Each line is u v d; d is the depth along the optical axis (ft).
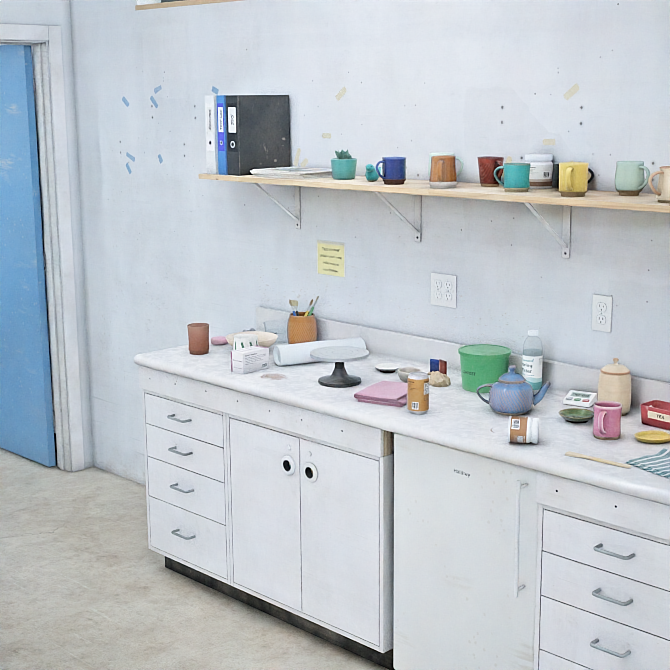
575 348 12.235
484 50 12.494
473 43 12.583
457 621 11.418
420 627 11.795
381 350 14.155
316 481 12.462
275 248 15.351
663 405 11.303
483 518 10.983
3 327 19.631
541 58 12.001
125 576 14.920
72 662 12.674
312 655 12.783
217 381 13.267
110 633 13.347
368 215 14.068
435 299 13.491
